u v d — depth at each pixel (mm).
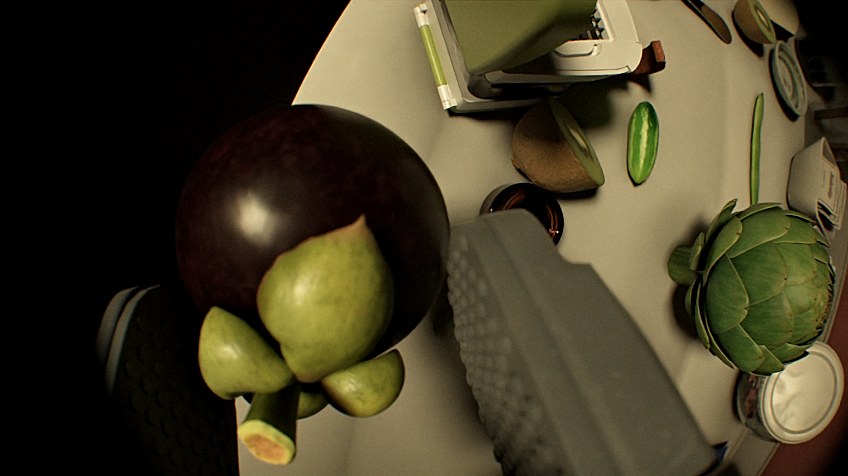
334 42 160
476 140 196
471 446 232
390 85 175
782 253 143
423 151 188
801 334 138
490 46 83
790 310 134
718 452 335
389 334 61
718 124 255
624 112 222
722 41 246
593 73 127
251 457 182
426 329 207
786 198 314
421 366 210
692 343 287
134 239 749
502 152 202
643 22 216
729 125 261
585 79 139
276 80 844
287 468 192
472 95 163
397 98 178
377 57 170
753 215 168
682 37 229
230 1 705
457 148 194
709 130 252
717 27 235
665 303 264
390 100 177
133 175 710
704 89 244
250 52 789
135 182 718
